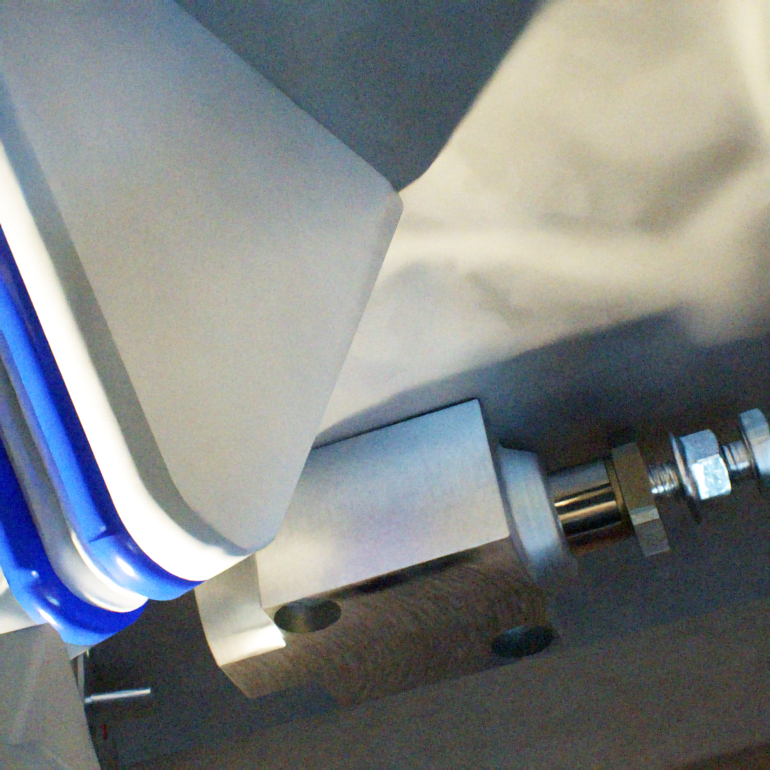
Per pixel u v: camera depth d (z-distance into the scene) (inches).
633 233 11.81
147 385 7.14
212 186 8.70
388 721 17.75
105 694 15.26
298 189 9.65
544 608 13.26
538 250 11.81
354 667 13.62
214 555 7.11
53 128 7.61
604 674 17.32
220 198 8.71
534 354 12.82
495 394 13.18
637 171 11.29
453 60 10.22
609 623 16.71
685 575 16.11
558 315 12.46
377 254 10.16
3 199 7.46
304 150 10.04
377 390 12.91
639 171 11.29
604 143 11.02
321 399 8.48
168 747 17.60
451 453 12.89
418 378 12.86
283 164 9.65
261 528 7.32
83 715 4.07
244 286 8.41
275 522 7.45
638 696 17.05
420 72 10.26
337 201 10.06
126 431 7.05
